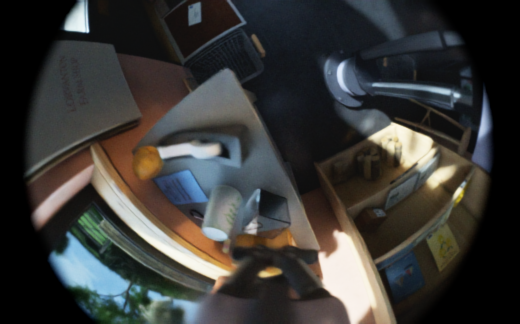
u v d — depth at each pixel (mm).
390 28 465
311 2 520
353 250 523
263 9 587
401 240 396
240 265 79
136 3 289
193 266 353
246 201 313
